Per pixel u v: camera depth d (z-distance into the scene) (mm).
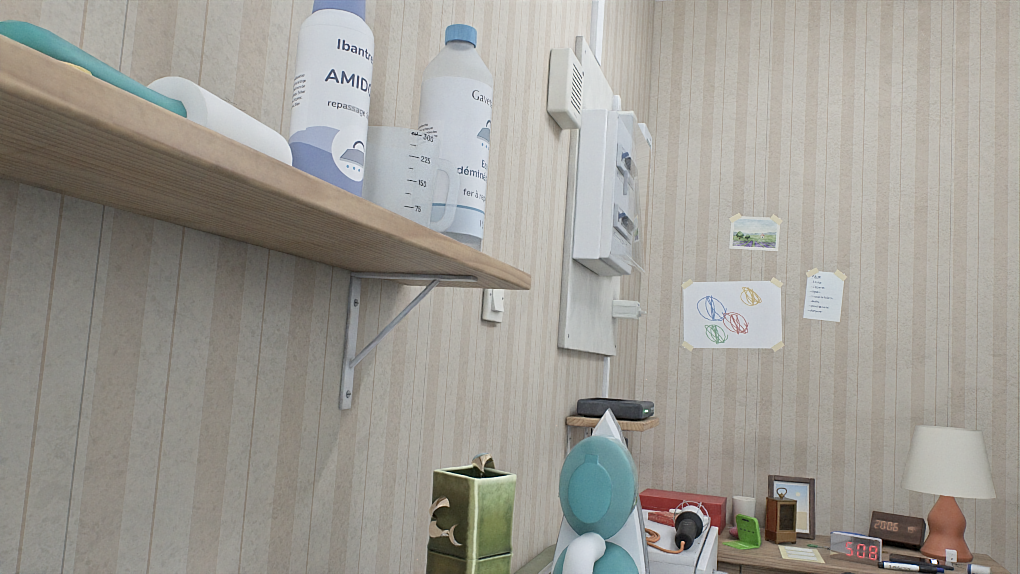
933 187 2475
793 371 2530
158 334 563
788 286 2562
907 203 2490
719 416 2578
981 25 2487
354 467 841
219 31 613
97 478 515
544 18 1469
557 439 1671
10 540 457
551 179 1555
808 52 2624
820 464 2479
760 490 2519
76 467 499
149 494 560
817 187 2571
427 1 976
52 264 477
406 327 950
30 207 462
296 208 472
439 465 1063
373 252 652
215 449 626
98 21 504
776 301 2567
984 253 2415
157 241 559
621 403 1728
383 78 873
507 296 1316
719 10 2722
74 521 499
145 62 542
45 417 476
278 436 707
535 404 1500
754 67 2668
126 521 540
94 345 509
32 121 316
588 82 1760
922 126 2503
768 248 2591
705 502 2359
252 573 677
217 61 612
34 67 286
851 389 2477
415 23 946
